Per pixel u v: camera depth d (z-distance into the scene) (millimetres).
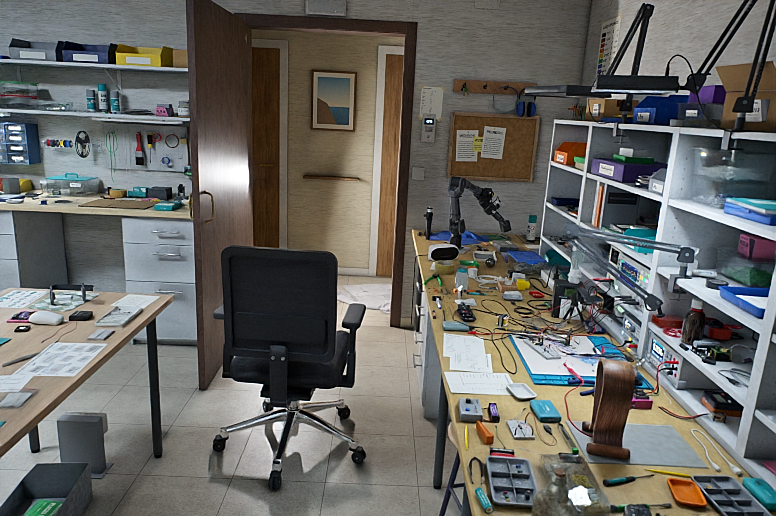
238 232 3838
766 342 1389
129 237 3613
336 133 5316
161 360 3613
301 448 2763
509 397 1755
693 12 2521
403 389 3395
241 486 2469
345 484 2516
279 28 3903
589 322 2206
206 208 3110
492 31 3854
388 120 5266
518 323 2375
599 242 2755
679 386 1805
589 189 2693
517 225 4178
